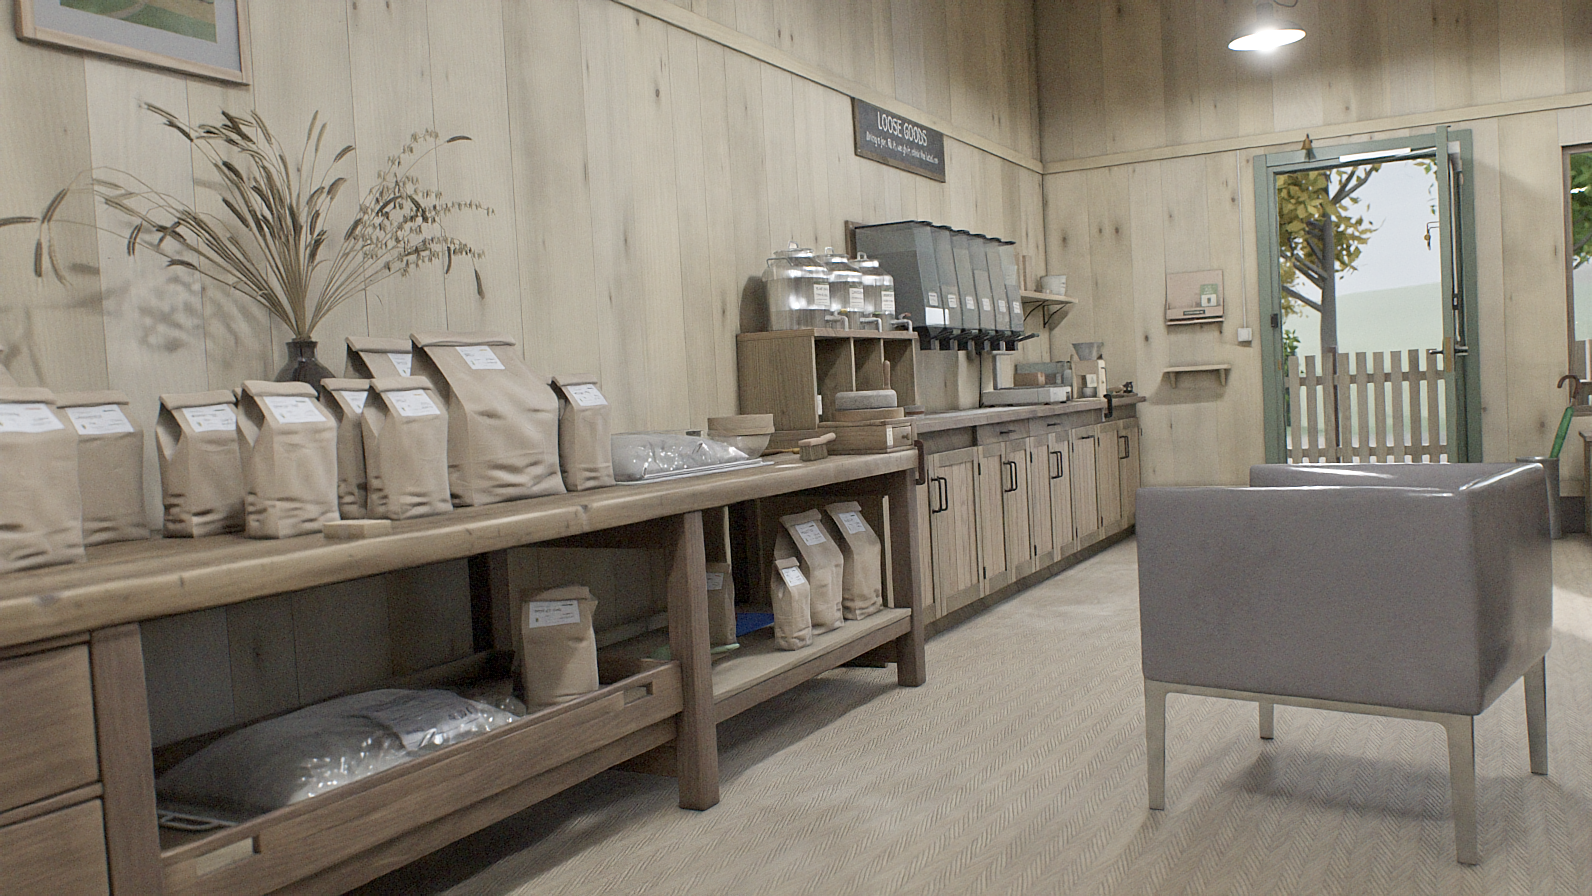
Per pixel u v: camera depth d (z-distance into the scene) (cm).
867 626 387.9
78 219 249.4
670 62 435.8
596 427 310.1
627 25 414.2
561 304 380.8
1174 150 762.5
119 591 173.4
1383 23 707.3
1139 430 775.1
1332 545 255.4
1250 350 752.1
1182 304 767.1
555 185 379.7
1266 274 743.6
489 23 356.0
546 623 278.3
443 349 284.8
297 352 276.0
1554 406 681.8
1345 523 253.5
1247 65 741.9
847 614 400.4
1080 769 319.3
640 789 323.2
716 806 306.4
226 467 241.2
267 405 226.9
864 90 569.0
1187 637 277.0
